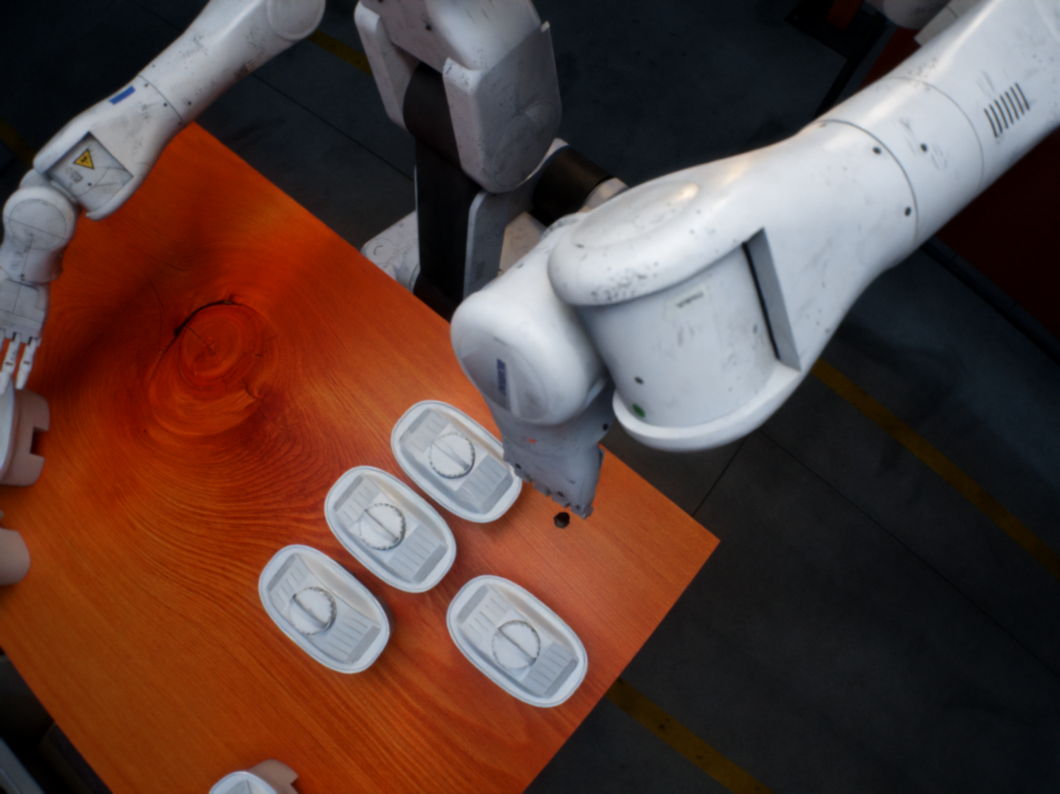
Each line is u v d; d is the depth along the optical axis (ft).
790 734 4.235
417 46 1.852
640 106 5.786
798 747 4.205
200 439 2.408
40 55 6.191
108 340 2.530
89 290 2.601
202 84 1.810
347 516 1.990
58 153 1.564
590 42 6.032
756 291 0.723
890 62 3.289
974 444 4.857
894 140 0.694
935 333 5.143
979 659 4.351
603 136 5.673
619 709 4.303
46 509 2.315
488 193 2.601
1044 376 5.042
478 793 2.053
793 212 0.641
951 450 4.843
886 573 4.564
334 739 2.099
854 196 0.682
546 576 2.273
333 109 5.774
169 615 2.211
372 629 1.935
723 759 4.191
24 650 2.146
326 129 5.702
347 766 2.073
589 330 0.779
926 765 4.128
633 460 4.816
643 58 5.975
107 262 2.642
